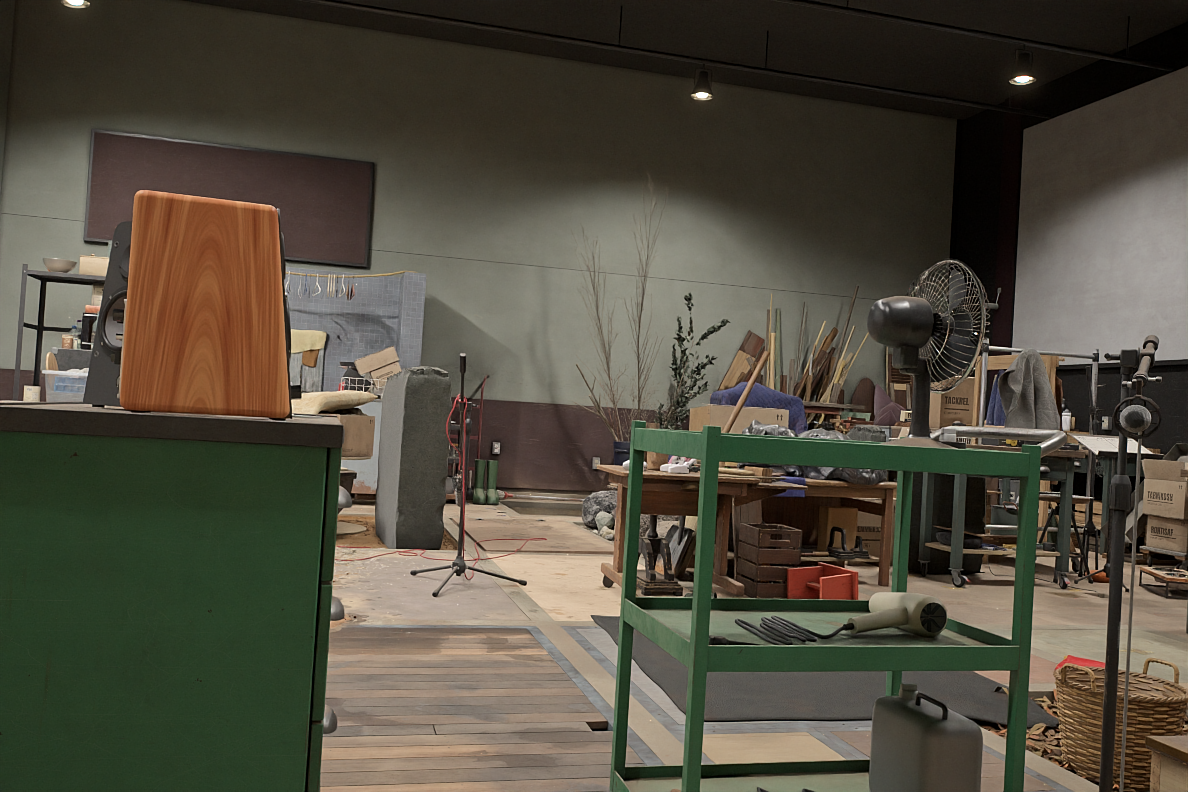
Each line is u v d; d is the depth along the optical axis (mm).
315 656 1284
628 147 10499
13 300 9031
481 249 10103
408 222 9921
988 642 1975
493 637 3932
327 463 1301
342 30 9770
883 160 11252
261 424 1255
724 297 10762
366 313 9443
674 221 10623
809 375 10494
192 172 9367
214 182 9416
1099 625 5017
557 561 6056
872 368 11205
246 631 1255
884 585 5863
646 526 6846
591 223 10393
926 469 1811
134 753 1221
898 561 2262
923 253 11375
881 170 11245
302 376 9208
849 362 11133
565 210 10324
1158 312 8575
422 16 8455
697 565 1709
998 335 10576
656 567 5787
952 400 8136
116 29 9258
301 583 1272
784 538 5386
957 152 11492
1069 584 6424
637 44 9806
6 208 9021
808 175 11018
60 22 9140
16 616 1190
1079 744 2788
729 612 2150
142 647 1224
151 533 1227
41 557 1197
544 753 2631
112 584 1216
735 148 10802
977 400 7756
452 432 10007
